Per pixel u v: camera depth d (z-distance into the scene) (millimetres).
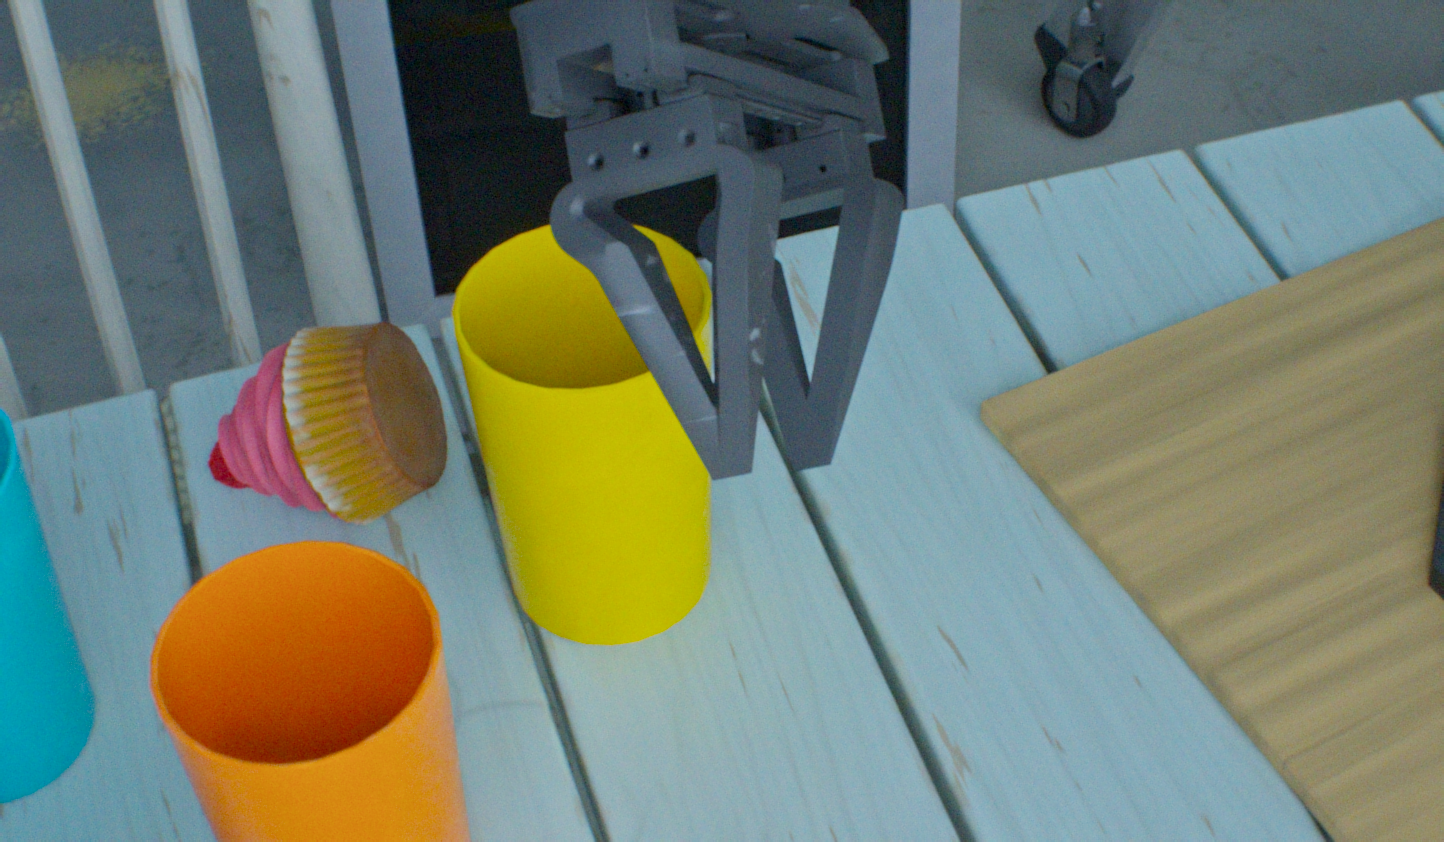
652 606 682
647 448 630
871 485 738
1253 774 649
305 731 615
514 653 692
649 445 630
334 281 1144
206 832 646
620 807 649
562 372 693
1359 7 2205
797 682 680
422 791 554
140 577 718
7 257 1995
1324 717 651
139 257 1987
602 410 613
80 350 1901
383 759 532
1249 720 653
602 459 627
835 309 591
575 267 667
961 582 707
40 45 1021
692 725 670
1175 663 680
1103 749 658
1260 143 860
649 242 540
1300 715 652
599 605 675
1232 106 2092
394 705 608
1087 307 796
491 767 661
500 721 673
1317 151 856
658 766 659
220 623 573
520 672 686
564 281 670
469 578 714
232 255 1125
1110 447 733
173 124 2128
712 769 658
